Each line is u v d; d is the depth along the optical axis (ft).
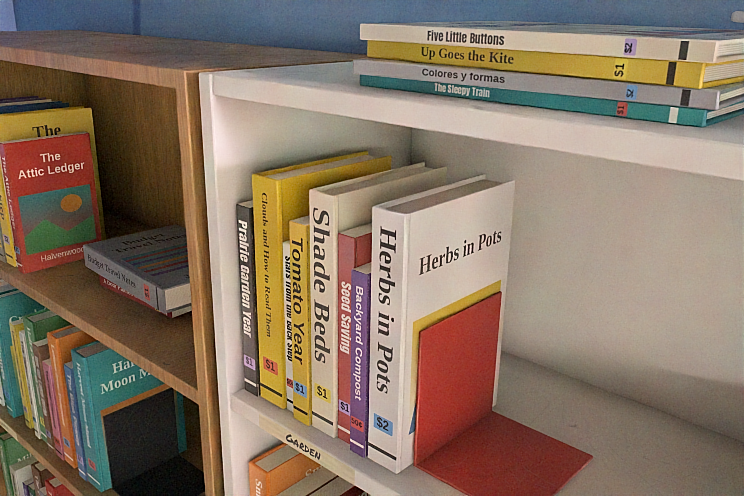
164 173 4.081
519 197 2.521
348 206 1.968
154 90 3.948
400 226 1.776
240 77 1.978
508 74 1.517
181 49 2.953
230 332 2.335
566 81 1.440
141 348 2.840
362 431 2.050
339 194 1.931
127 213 4.489
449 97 1.645
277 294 2.188
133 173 4.320
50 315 3.820
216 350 2.376
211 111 2.082
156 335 2.950
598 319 2.423
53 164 3.549
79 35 3.808
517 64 1.545
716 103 1.274
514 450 2.108
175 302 3.023
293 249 2.068
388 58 1.810
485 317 2.135
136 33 3.979
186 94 2.149
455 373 2.082
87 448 3.590
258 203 2.145
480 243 2.048
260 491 2.512
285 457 2.568
